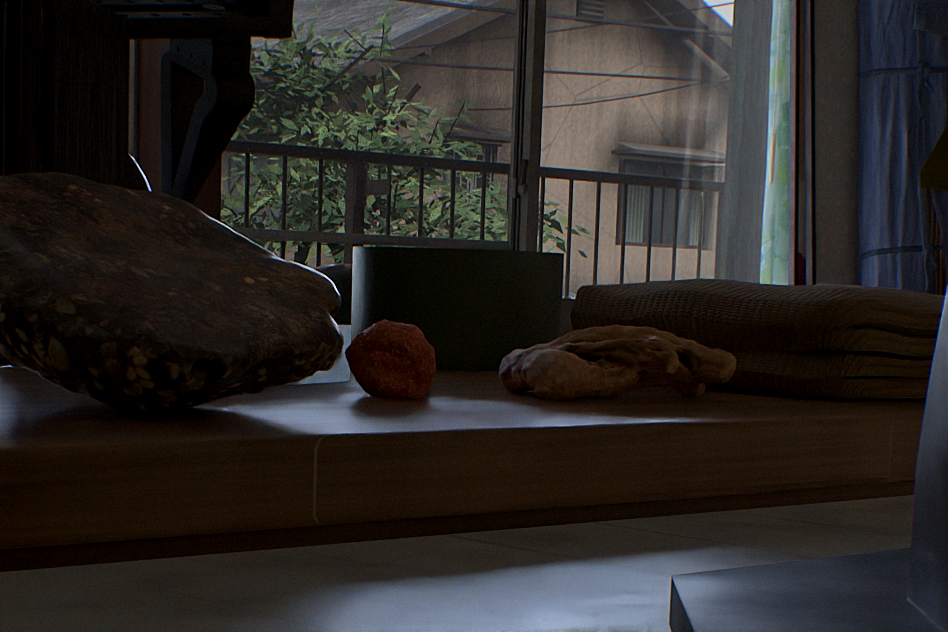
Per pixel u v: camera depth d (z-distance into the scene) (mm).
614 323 753
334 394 616
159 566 399
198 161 865
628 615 358
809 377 669
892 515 534
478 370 806
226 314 508
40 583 373
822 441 583
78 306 481
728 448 554
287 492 452
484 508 495
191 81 879
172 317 492
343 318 892
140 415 494
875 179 4675
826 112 4692
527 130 4345
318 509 459
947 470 302
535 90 4334
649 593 385
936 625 305
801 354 676
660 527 491
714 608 314
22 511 407
